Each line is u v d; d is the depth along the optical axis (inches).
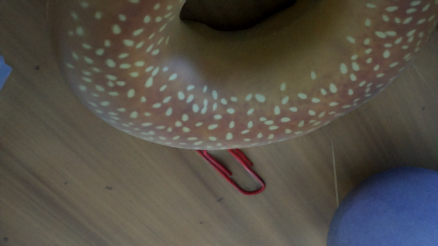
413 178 12.37
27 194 11.57
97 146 11.18
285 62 9.38
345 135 12.40
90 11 7.61
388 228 11.91
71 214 12.21
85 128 10.83
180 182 12.29
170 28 8.25
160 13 7.83
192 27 9.32
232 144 9.76
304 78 9.39
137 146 11.40
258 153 12.22
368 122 12.29
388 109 12.15
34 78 9.86
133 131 9.22
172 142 9.48
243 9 9.88
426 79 11.81
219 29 10.05
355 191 12.60
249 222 13.60
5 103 10.05
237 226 13.60
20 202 11.67
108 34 7.82
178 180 12.24
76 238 12.72
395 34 8.90
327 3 9.03
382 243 11.90
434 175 12.58
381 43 9.00
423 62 11.49
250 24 10.11
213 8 9.75
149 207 12.58
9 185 11.31
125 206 12.41
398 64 9.32
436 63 11.58
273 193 13.12
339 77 9.34
